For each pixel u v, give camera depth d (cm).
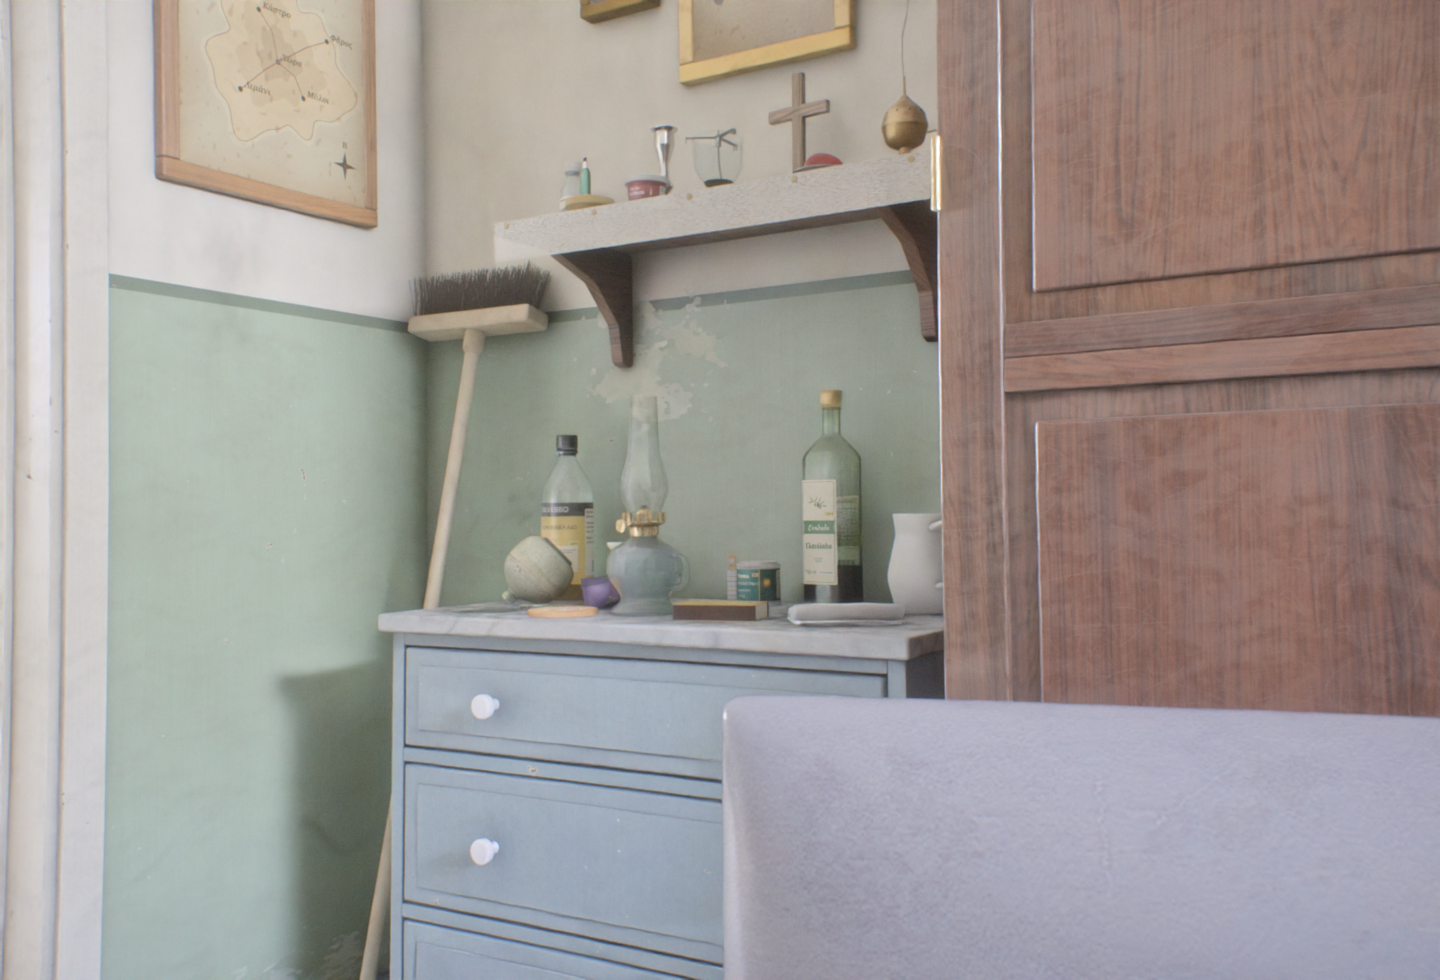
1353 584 105.6
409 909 176.1
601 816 158.8
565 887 161.5
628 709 157.0
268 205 203.3
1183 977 72.5
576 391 213.2
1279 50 109.3
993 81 122.0
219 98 194.1
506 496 220.8
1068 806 79.1
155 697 184.9
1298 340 107.8
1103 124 116.9
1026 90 121.3
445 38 230.0
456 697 171.9
